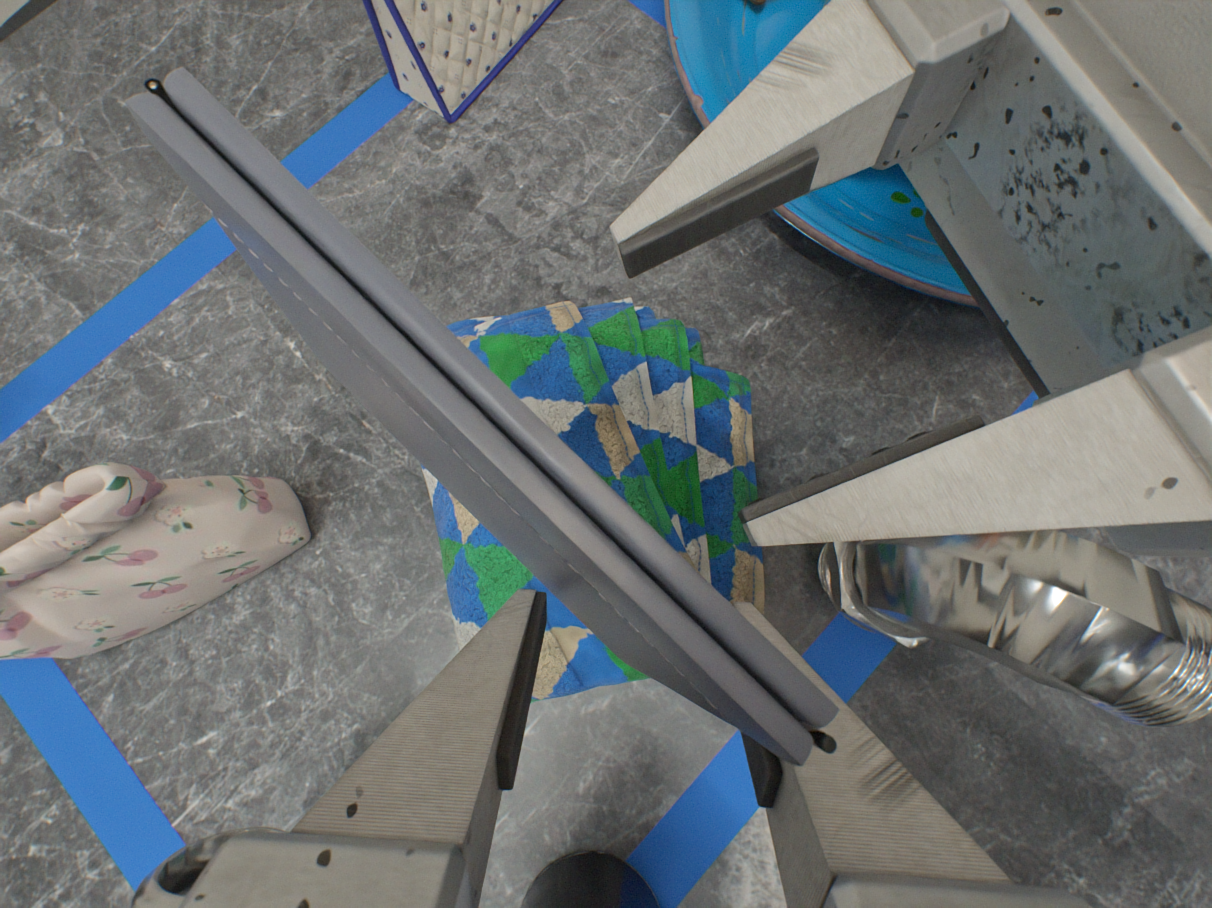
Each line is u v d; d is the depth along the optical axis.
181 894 0.153
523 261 0.288
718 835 0.226
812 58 0.070
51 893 0.235
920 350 0.266
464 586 0.223
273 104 0.318
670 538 0.221
